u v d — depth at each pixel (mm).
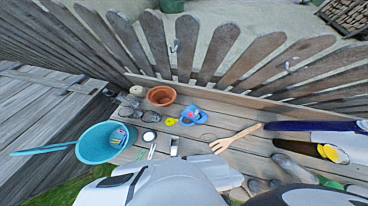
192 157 172
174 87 411
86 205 64
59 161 425
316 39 191
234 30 209
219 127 403
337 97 349
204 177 76
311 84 316
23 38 462
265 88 397
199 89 372
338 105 397
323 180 289
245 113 438
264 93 438
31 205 752
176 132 383
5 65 538
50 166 391
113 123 323
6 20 351
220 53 277
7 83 471
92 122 505
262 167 328
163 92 410
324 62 233
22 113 393
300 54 228
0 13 323
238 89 456
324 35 182
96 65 562
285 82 334
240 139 376
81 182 825
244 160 338
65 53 502
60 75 511
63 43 414
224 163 135
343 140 317
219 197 58
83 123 460
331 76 275
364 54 198
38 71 521
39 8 277
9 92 443
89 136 291
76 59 543
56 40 404
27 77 473
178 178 62
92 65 575
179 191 51
